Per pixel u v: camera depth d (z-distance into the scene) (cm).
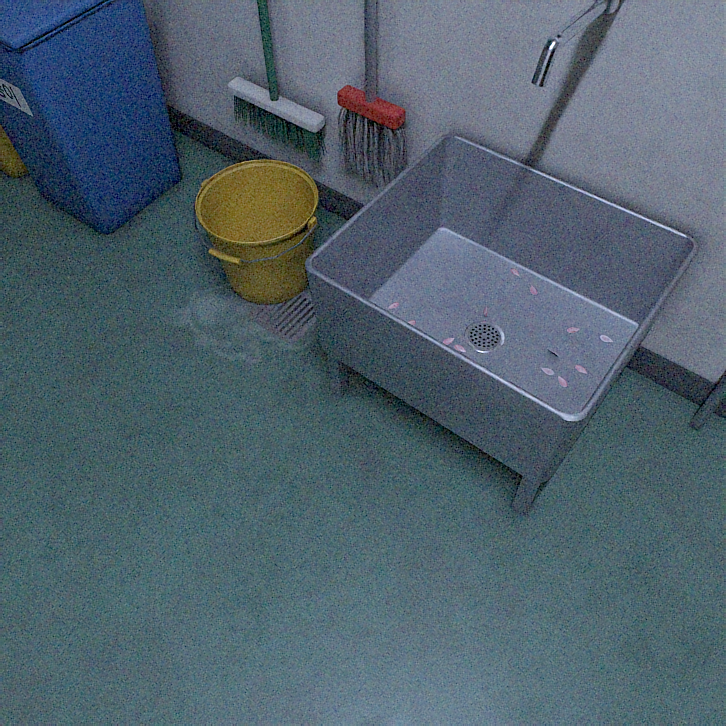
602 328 142.0
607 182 128.1
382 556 133.2
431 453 145.8
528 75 123.6
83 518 139.6
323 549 134.3
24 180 201.9
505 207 144.7
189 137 211.3
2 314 172.0
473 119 138.1
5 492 143.5
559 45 91.2
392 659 122.3
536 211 140.2
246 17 160.1
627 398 152.2
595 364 136.8
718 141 109.9
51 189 186.4
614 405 151.3
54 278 178.6
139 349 164.3
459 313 145.4
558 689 118.6
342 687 119.9
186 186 198.1
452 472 143.1
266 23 150.9
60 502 141.8
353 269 136.4
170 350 163.8
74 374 160.6
